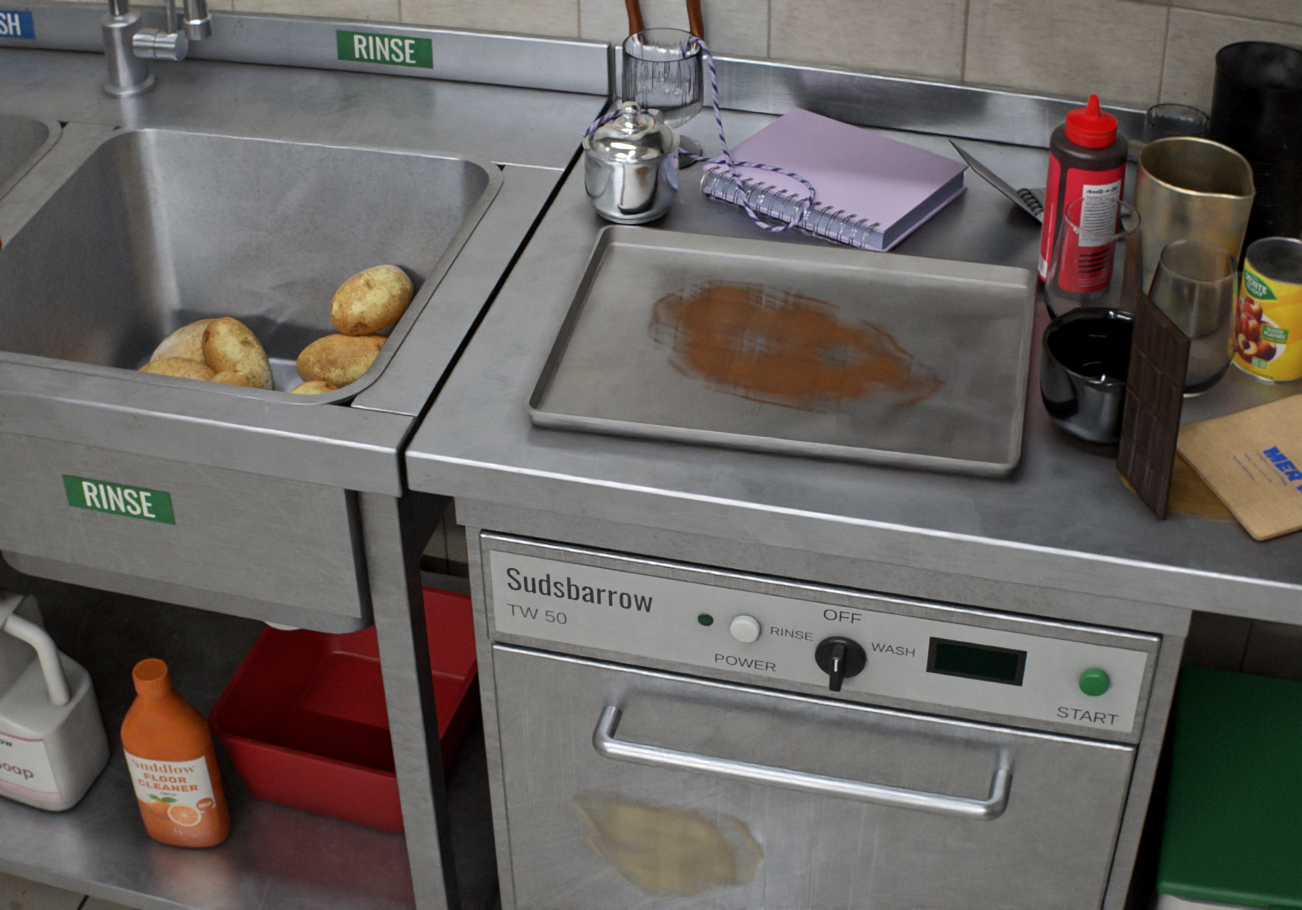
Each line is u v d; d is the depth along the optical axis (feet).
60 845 7.273
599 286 5.990
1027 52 6.529
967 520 5.122
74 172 6.644
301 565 5.770
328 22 7.073
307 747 7.683
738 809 5.911
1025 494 5.201
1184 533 5.065
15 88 7.186
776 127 6.589
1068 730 5.402
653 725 5.788
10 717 7.148
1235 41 6.297
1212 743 6.492
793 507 5.173
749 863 6.043
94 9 7.276
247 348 6.963
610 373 5.636
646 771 5.912
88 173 6.737
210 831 7.220
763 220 6.296
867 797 5.509
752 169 6.358
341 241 6.934
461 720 7.530
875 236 6.103
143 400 5.583
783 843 5.952
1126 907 7.819
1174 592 5.001
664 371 5.640
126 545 5.920
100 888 7.145
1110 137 5.634
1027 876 5.783
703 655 5.571
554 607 5.607
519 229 6.272
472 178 6.642
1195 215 5.505
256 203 6.933
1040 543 5.045
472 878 7.173
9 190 6.563
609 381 5.606
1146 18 6.339
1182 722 6.577
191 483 5.692
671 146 6.154
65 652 8.126
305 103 6.988
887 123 6.759
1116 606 5.125
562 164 6.595
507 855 6.425
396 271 6.830
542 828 6.187
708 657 5.571
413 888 6.648
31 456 5.805
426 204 6.760
